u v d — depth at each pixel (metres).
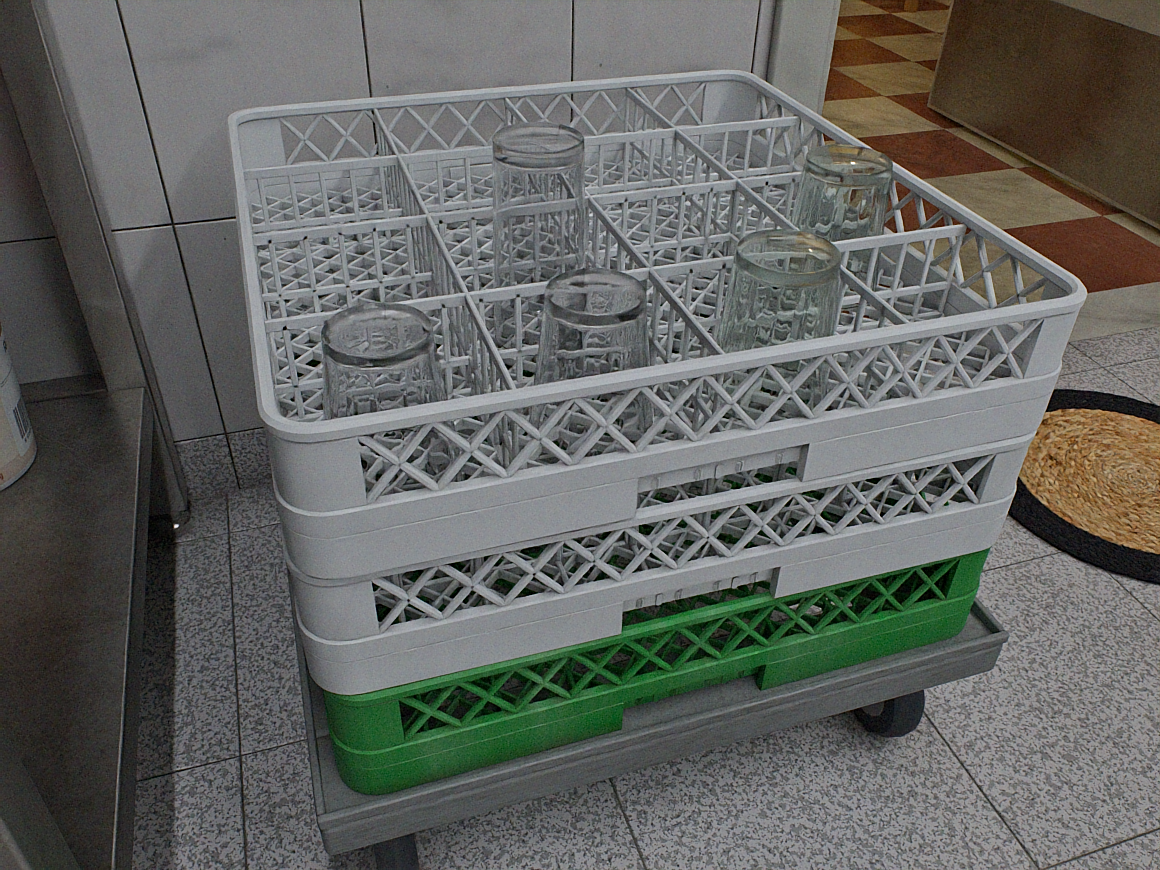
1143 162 1.757
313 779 0.634
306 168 0.751
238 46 0.859
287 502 0.495
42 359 0.968
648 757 0.686
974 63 2.123
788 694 0.698
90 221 0.844
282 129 0.912
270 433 0.471
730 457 0.558
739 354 0.520
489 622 0.576
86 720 0.633
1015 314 0.567
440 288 0.685
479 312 0.596
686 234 0.831
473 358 0.596
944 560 0.692
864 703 0.737
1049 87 1.935
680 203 0.738
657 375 0.506
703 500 0.576
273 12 0.853
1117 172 1.815
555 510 0.537
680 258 0.790
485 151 0.790
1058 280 0.609
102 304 0.890
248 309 0.552
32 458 0.846
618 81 0.919
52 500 0.808
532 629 0.592
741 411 0.543
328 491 0.483
